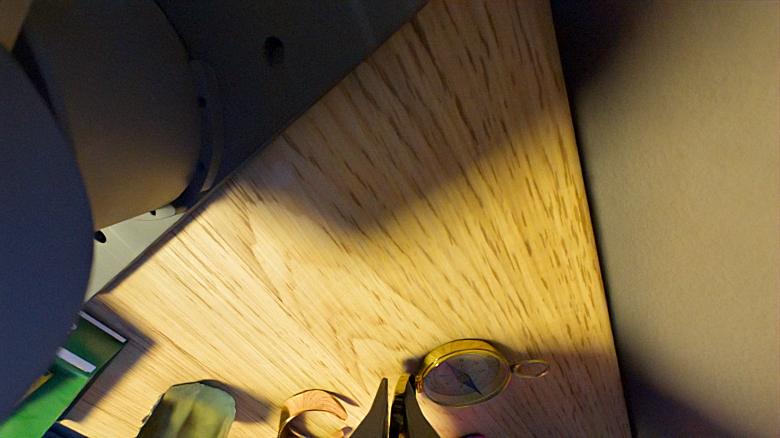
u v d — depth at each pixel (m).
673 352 0.117
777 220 0.062
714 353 0.098
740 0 0.051
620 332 0.146
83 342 0.141
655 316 0.115
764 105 0.055
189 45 0.075
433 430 0.101
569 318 0.126
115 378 0.190
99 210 0.057
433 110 0.086
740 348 0.088
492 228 0.106
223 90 0.080
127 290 0.142
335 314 0.138
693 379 0.115
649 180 0.086
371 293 0.129
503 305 0.126
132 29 0.052
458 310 0.130
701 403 0.118
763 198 0.063
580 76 0.088
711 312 0.090
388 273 0.122
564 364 0.143
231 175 0.099
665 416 0.150
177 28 0.073
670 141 0.074
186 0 0.070
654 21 0.064
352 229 0.111
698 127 0.067
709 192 0.072
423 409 0.178
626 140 0.085
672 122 0.071
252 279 0.130
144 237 0.112
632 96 0.077
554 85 0.080
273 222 0.113
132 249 0.116
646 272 0.107
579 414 0.166
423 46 0.078
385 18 0.069
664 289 0.103
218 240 0.120
